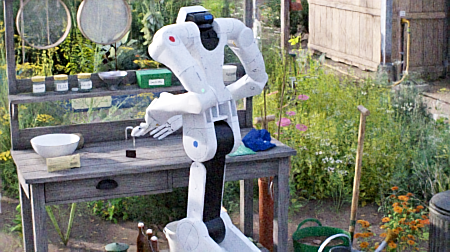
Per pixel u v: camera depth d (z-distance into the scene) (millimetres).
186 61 3312
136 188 3920
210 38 3561
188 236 3693
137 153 4112
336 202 5887
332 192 5540
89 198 3851
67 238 5097
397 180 5678
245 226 4667
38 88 4056
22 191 4186
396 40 10062
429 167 6116
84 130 4299
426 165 5820
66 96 4073
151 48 3380
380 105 7409
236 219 5556
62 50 10077
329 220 5531
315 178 5838
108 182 3848
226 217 3771
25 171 3816
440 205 3977
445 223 3938
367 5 10931
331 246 4590
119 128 4362
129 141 4341
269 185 4565
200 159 3558
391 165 5700
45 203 3782
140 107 5920
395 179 5631
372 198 5811
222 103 3597
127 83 4328
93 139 4326
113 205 5368
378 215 5602
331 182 5360
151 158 4021
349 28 11447
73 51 10447
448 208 3931
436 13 10411
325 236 4889
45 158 4033
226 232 3757
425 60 10531
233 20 3656
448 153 5693
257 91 3877
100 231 5346
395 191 5481
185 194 4977
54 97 4053
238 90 3932
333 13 11829
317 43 12385
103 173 3816
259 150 4148
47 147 3894
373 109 7180
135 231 5354
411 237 4826
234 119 3623
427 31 10453
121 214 5615
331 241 4806
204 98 3308
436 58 10584
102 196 3871
